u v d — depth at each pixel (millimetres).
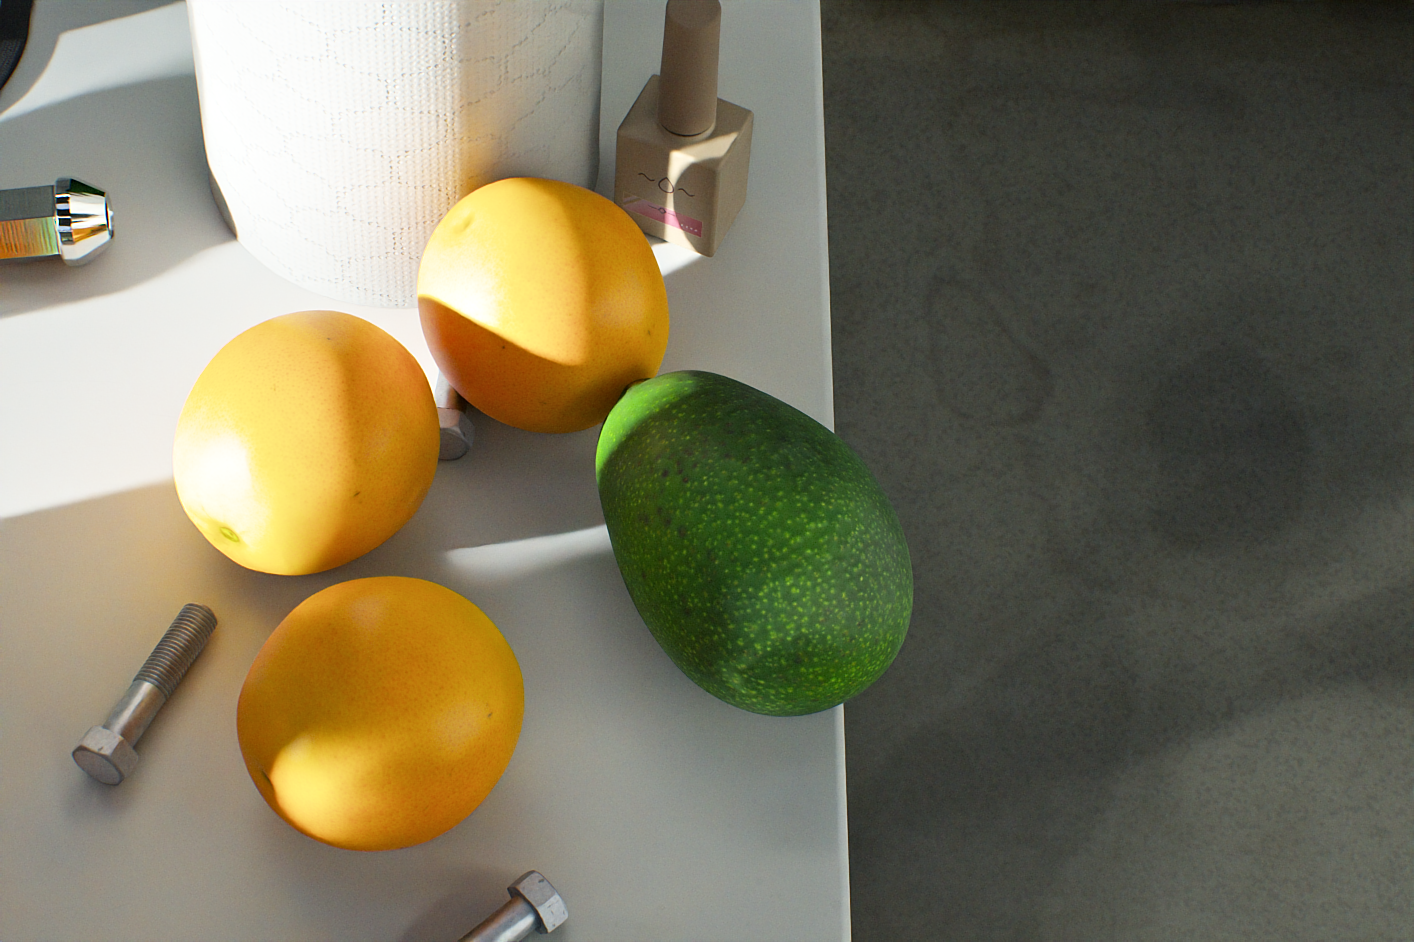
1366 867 1635
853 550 767
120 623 816
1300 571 1736
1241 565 1736
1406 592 1732
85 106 912
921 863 1622
